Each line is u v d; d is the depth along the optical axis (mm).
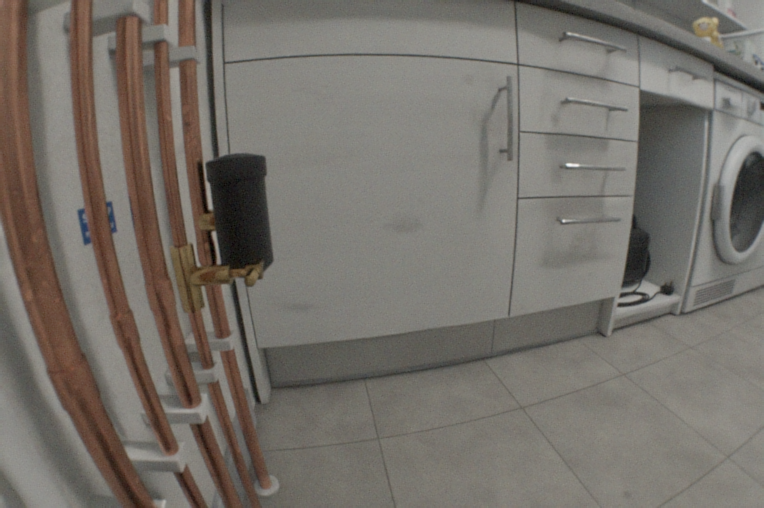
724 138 788
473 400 729
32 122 162
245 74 553
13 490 113
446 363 870
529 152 686
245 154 362
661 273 1033
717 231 856
